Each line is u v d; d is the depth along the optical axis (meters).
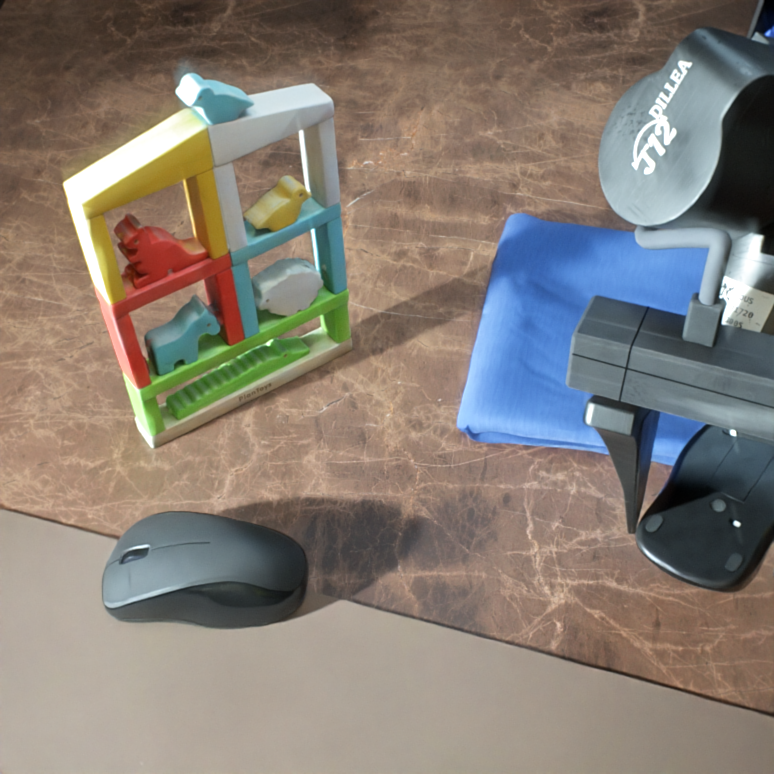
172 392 0.699
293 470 0.656
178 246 0.588
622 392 0.422
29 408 0.695
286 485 0.649
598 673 0.562
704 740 0.538
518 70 0.918
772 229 0.456
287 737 0.546
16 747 0.548
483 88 0.903
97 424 0.684
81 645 0.583
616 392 0.423
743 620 0.582
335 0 0.999
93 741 0.548
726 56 0.401
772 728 0.541
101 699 0.563
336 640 0.579
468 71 0.919
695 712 0.548
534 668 0.565
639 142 0.426
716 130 0.399
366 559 0.614
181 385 0.703
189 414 0.672
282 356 0.689
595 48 0.934
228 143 0.561
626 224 0.788
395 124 0.875
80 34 0.976
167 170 0.550
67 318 0.746
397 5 0.990
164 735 0.549
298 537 0.625
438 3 0.990
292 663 0.572
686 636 0.577
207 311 0.625
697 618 0.583
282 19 0.981
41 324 0.743
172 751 0.544
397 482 0.647
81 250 0.790
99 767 0.540
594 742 0.539
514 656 0.570
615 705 0.551
